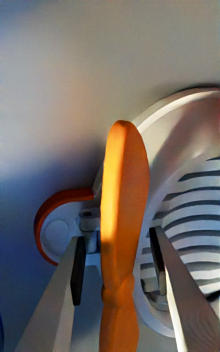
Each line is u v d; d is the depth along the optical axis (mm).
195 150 131
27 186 149
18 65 133
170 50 146
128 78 146
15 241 155
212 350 76
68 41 135
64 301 104
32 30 131
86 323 178
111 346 127
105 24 137
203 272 164
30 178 148
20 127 141
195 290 100
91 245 150
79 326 177
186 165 130
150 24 141
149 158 137
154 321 149
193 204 158
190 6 143
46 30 132
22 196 149
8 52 131
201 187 156
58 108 142
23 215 152
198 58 150
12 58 132
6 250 155
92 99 144
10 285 160
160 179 131
